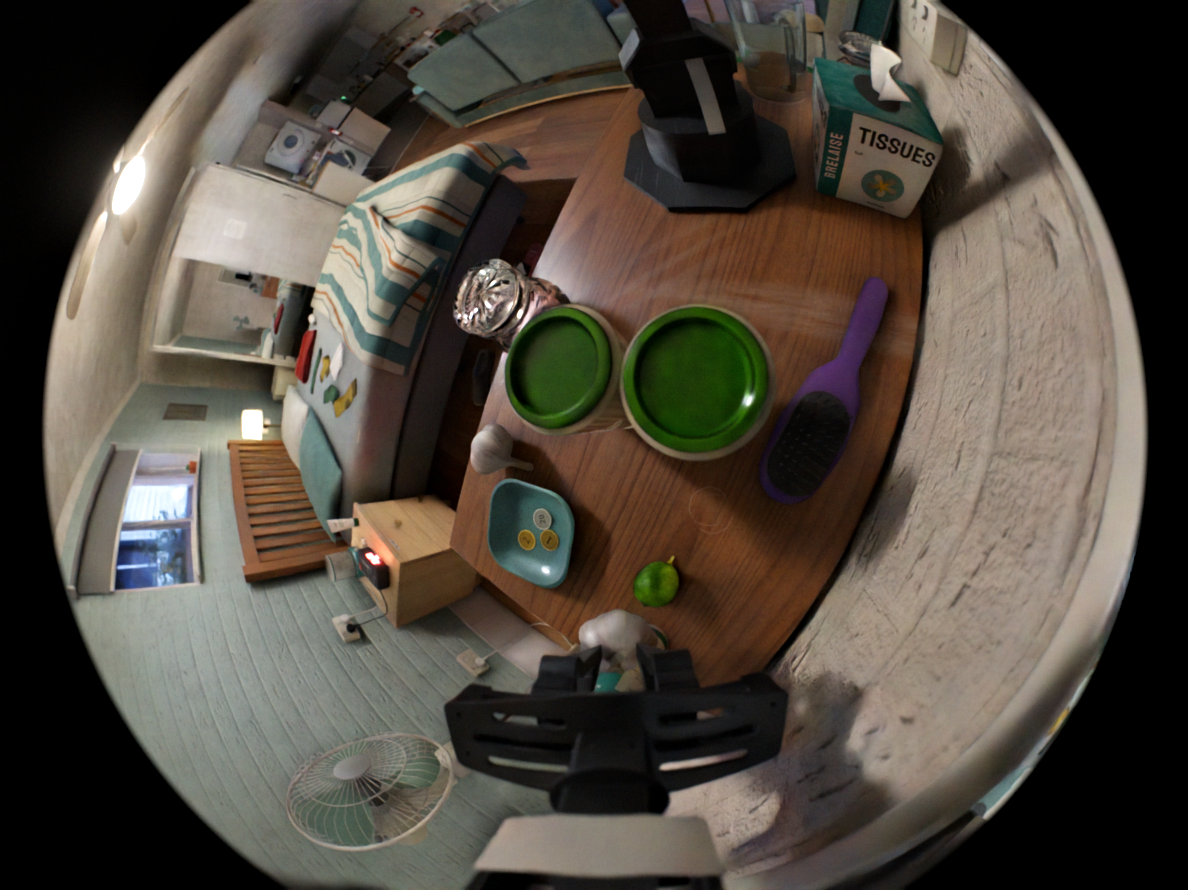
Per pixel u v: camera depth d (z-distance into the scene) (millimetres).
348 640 807
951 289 140
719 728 87
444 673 918
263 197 1145
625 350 190
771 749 79
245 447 1318
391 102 3264
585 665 154
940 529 113
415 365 1217
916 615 102
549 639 1326
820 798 60
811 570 235
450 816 371
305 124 1698
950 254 135
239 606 574
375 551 1022
